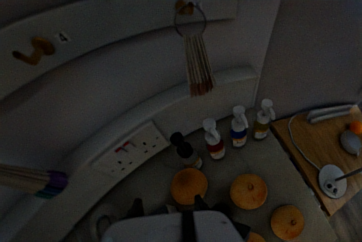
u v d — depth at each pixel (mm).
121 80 70
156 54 77
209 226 90
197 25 73
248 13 87
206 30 87
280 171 381
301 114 594
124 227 52
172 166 273
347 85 497
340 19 141
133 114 118
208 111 223
